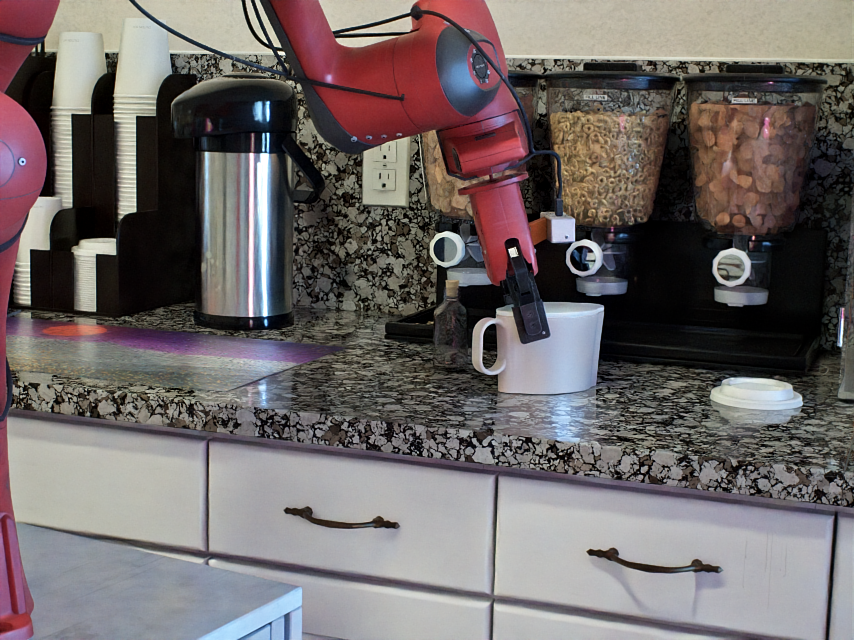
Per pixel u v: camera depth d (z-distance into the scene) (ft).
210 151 5.785
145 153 6.339
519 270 4.475
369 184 6.364
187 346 5.437
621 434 4.161
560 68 6.001
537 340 4.636
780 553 3.942
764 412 4.523
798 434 4.223
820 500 3.817
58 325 5.855
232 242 5.817
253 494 4.514
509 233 4.563
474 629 4.305
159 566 3.687
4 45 3.192
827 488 3.806
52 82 6.669
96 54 6.525
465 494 4.254
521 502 4.194
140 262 6.246
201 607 3.396
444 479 4.272
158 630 3.242
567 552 4.165
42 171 2.950
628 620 4.174
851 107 5.608
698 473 3.926
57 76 6.529
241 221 5.803
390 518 4.354
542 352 4.677
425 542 4.323
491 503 4.237
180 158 6.505
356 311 6.497
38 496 4.814
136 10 6.751
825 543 3.895
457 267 6.195
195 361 5.129
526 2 6.076
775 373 5.215
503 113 4.548
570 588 4.177
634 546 4.089
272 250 5.874
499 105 4.546
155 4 6.711
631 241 5.455
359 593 4.428
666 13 5.874
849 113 5.614
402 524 4.343
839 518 3.880
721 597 4.019
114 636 3.199
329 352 5.389
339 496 4.406
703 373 5.176
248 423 4.410
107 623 3.277
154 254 6.354
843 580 3.890
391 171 6.313
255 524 4.527
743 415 4.470
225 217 5.807
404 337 5.661
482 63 4.324
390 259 6.397
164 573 3.633
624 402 4.621
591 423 4.297
